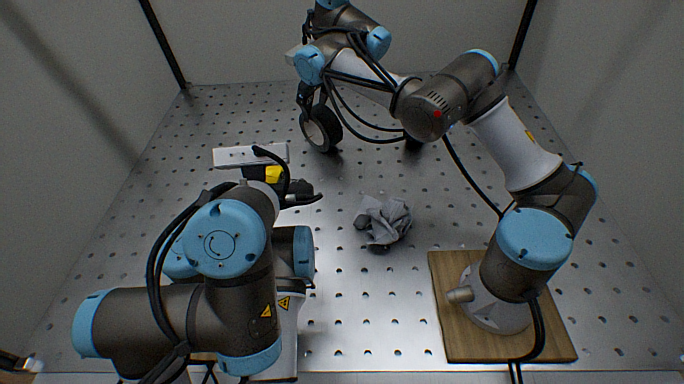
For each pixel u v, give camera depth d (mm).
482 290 532
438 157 869
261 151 364
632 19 638
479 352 538
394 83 467
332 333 591
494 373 534
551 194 493
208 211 257
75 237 734
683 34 540
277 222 765
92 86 798
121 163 885
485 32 1053
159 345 294
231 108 1094
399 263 673
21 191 621
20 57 629
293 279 461
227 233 259
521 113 964
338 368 553
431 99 439
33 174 645
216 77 1183
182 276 456
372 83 481
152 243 752
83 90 771
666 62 572
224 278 267
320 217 766
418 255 682
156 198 845
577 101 807
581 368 527
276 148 407
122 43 906
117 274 705
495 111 492
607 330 561
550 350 532
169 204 828
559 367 530
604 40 712
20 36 631
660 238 596
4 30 602
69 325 637
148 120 1006
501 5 994
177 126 1049
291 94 1124
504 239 443
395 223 697
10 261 597
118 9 896
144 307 299
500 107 492
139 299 305
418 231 721
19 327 608
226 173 888
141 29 989
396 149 916
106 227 794
